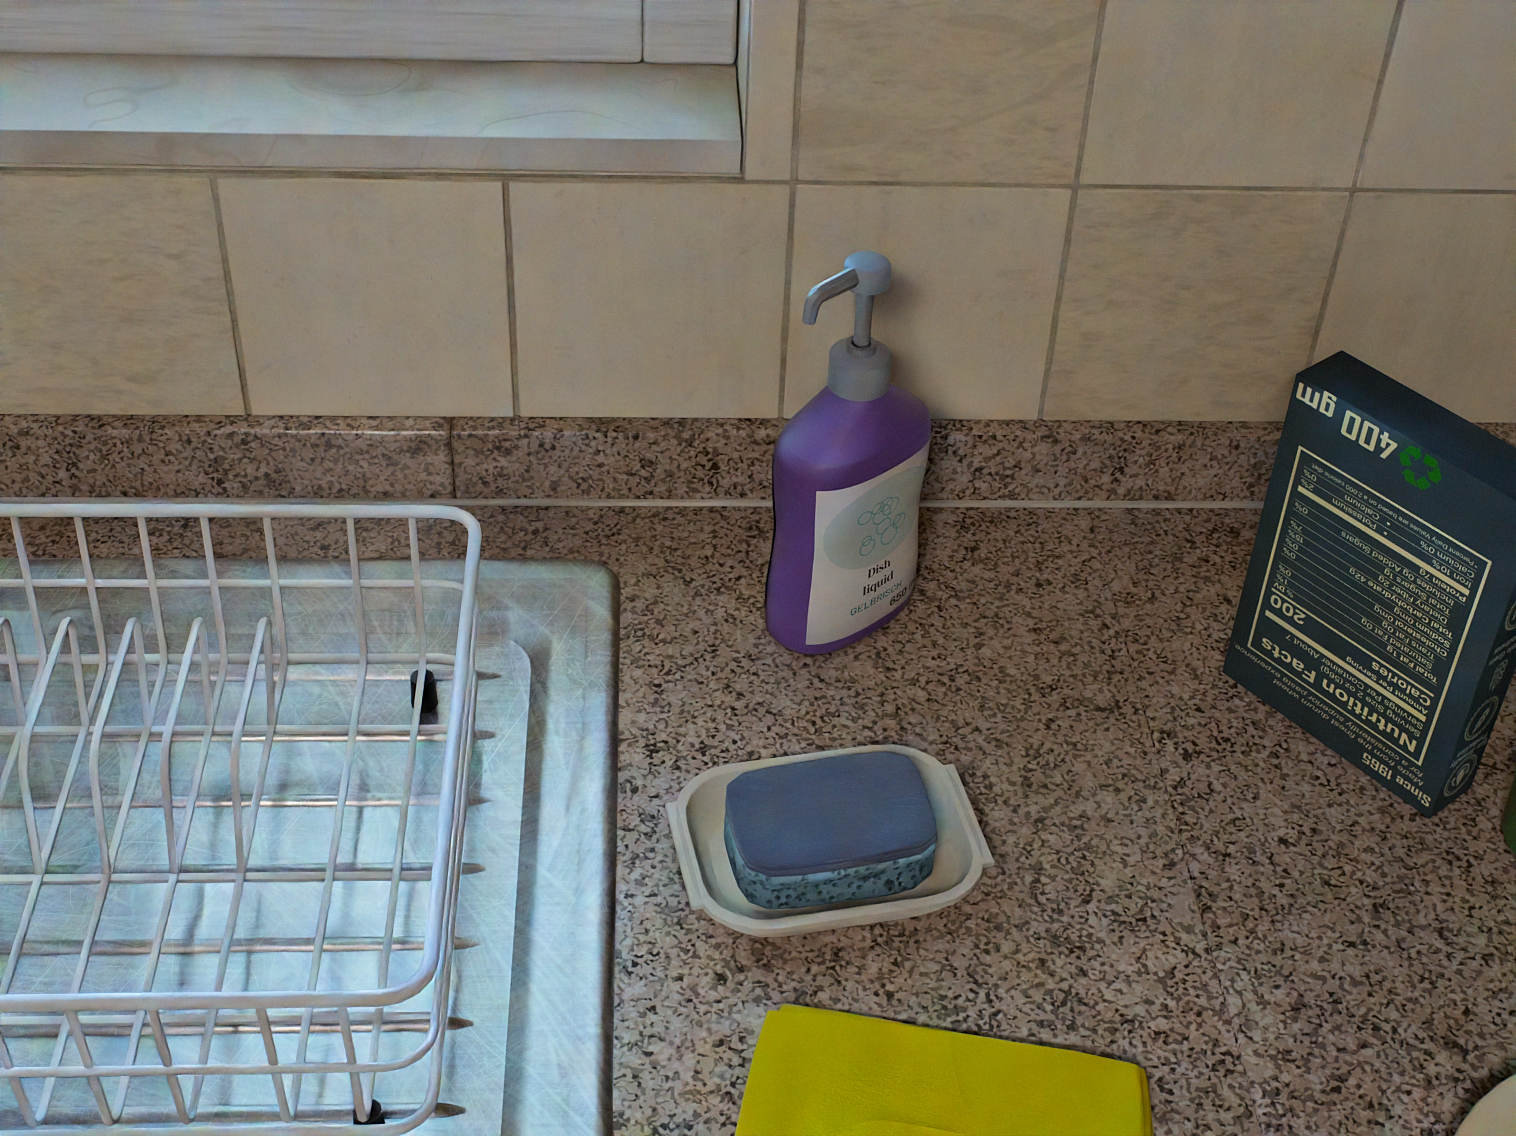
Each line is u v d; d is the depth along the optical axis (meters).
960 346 1.114
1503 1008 0.897
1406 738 0.977
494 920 0.917
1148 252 1.081
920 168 1.043
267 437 1.115
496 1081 0.850
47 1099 0.804
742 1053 0.861
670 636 1.068
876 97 1.016
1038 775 0.999
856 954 0.906
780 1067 0.843
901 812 0.925
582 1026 0.864
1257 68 1.016
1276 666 1.029
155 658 1.006
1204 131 1.037
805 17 0.987
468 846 0.952
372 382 1.111
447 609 1.074
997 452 1.146
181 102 1.043
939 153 1.038
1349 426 0.929
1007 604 1.100
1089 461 1.153
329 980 0.887
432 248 1.059
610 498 1.153
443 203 1.042
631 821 0.963
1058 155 1.042
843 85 1.011
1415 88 1.027
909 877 0.925
